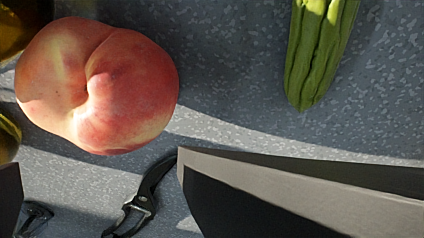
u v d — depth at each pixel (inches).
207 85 8.07
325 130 8.81
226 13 6.64
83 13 6.96
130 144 5.67
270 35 6.90
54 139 10.34
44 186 12.62
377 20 6.43
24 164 11.60
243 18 6.68
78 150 10.64
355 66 7.25
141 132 5.54
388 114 8.17
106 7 6.81
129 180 11.67
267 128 8.98
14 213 2.14
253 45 7.11
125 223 14.30
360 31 6.63
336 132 8.82
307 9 5.16
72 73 5.15
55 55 5.04
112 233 15.11
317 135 8.98
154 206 12.11
